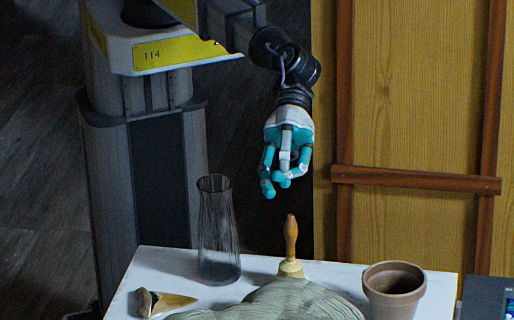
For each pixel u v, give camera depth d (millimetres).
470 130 4020
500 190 4044
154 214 3636
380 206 4227
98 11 3216
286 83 2663
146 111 3483
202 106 3512
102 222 3638
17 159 5159
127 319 2732
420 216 4216
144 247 2924
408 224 4241
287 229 2699
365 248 4322
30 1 6254
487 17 3817
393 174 4092
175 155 3561
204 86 5533
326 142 4146
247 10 2823
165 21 3128
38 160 5145
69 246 4692
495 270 4263
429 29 3875
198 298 2774
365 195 4217
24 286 4525
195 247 3729
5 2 6260
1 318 4395
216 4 2858
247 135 5214
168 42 3123
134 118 3472
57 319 4377
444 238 4240
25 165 5122
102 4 3245
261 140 5180
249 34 2768
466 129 4021
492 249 4224
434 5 3832
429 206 4190
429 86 3972
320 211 4283
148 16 3121
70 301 4448
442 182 4071
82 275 4557
